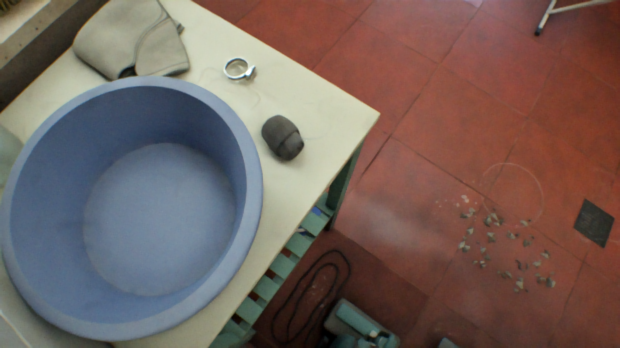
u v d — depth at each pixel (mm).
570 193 1383
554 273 1265
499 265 1278
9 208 397
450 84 1560
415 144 1450
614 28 1723
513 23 1704
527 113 1515
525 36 1676
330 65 1584
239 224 409
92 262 480
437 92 1543
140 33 615
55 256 430
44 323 385
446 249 1298
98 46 572
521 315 1213
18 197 410
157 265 481
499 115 1508
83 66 610
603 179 1408
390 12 1707
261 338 1180
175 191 520
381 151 1436
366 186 1382
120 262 481
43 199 443
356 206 1353
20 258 381
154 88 464
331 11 1701
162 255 486
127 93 467
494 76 1582
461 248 1300
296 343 1176
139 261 483
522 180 1401
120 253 486
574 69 1612
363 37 1646
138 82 462
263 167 545
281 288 1241
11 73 582
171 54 609
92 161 506
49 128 436
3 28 550
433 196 1371
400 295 1237
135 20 624
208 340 455
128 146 533
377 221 1333
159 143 548
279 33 1647
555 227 1331
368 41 1638
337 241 1304
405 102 1522
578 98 1552
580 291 1243
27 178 423
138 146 542
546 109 1525
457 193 1377
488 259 1283
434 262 1280
